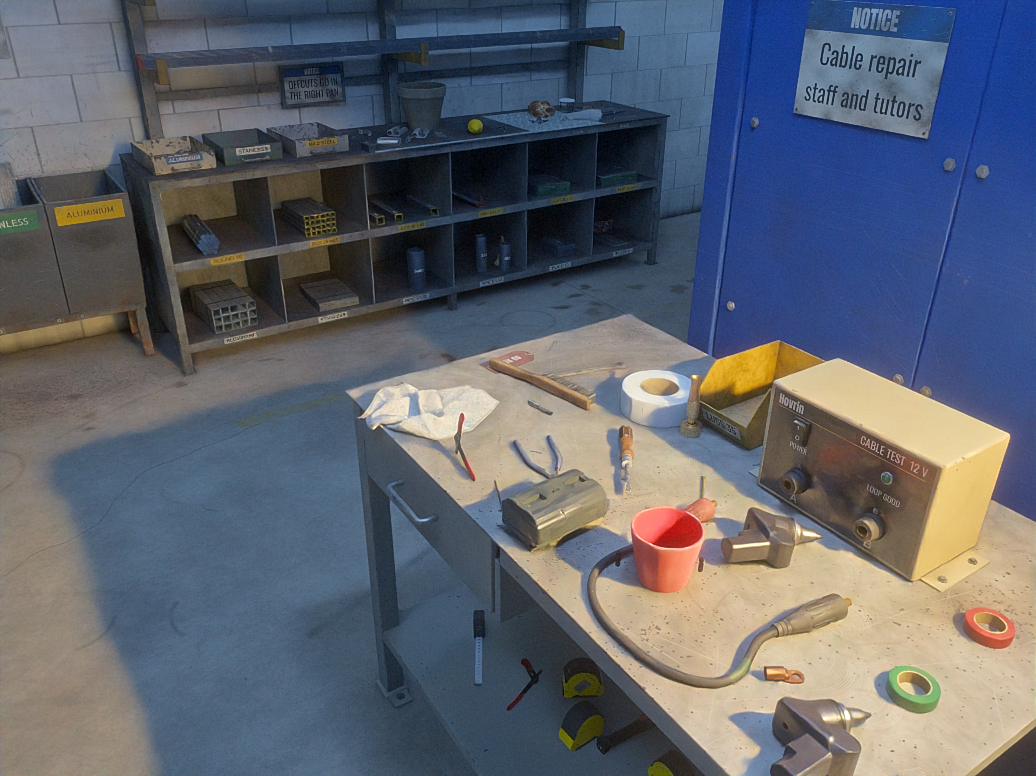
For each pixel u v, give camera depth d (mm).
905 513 1280
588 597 1267
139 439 3361
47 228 3464
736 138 1860
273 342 4172
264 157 3760
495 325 4365
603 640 1199
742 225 1914
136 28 3732
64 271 3616
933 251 1544
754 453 1637
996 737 1055
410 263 4367
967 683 1132
